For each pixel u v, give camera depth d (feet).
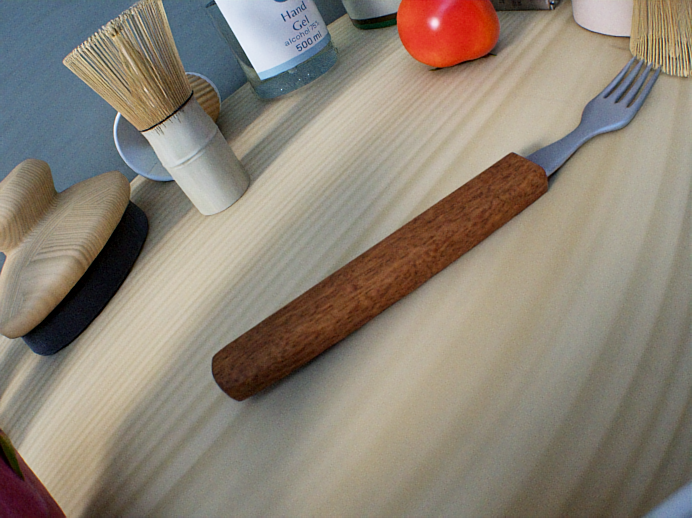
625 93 0.507
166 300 0.607
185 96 0.593
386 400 0.373
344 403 0.388
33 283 0.575
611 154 0.447
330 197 0.607
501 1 0.835
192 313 0.562
